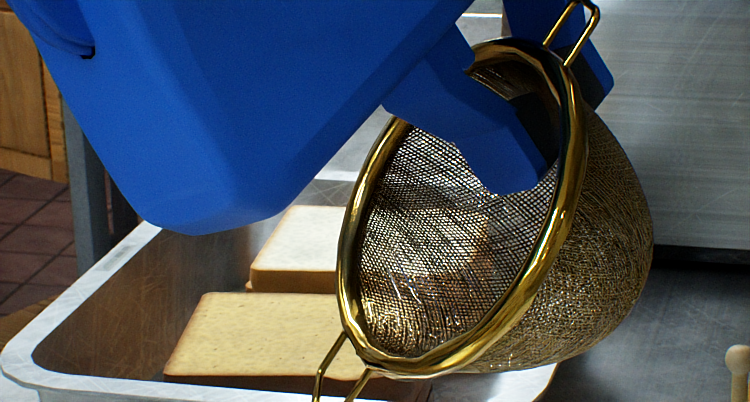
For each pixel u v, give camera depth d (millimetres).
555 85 427
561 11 465
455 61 433
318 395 463
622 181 434
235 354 930
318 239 1077
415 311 474
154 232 1079
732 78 1122
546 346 434
